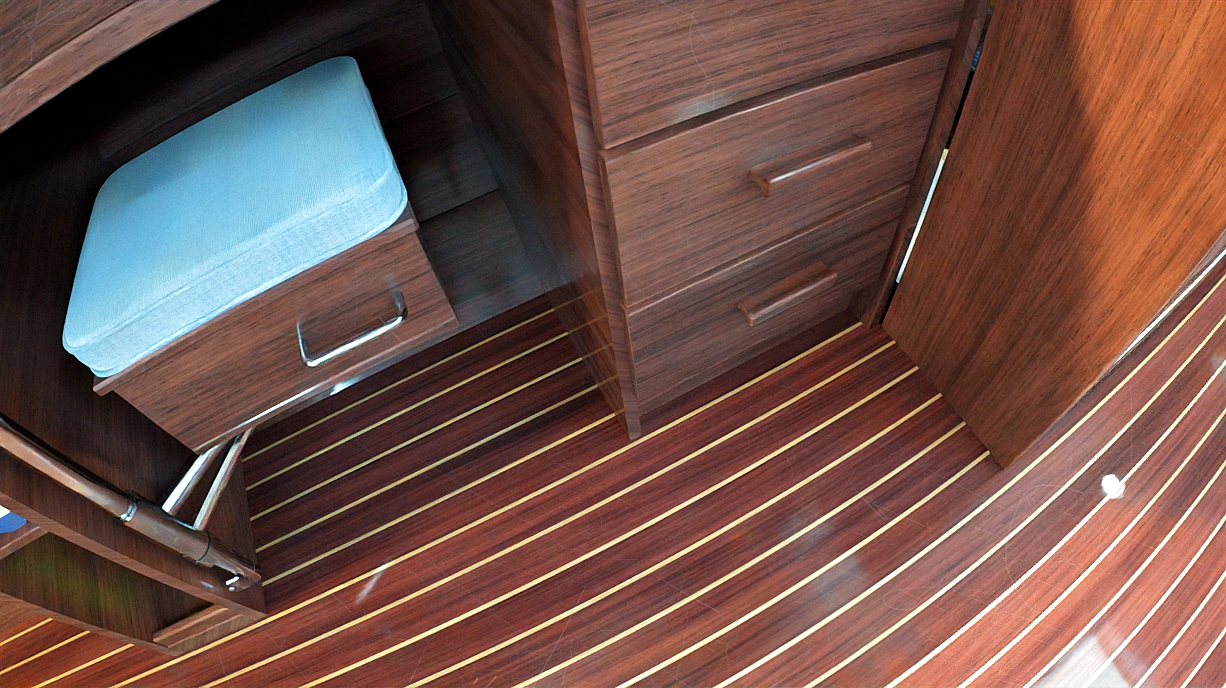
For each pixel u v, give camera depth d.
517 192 0.772
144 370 0.421
